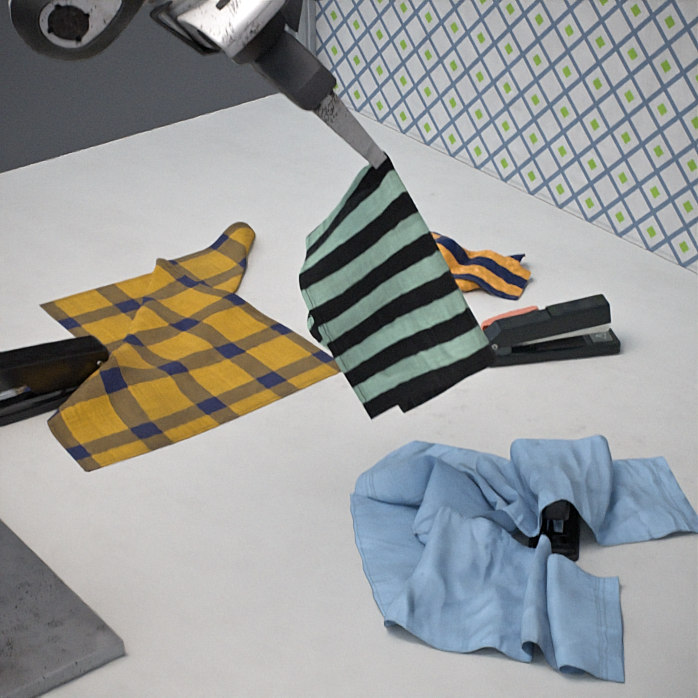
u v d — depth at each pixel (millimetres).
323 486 1752
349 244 1502
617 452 1801
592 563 1633
